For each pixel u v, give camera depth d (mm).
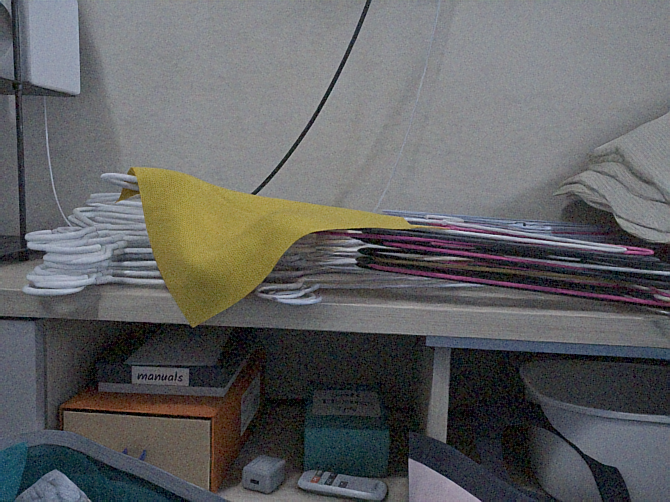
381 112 1003
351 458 793
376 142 1009
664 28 960
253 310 675
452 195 1011
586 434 717
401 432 938
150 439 736
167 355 817
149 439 736
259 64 1008
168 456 736
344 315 669
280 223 634
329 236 848
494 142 996
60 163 1050
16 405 712
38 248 667
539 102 984
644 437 702
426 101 996
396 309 664
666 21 958
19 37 856
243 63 1009
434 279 767
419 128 1002
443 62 987
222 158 1030
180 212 673
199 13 1005
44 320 720
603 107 979
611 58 970
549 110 985
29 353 704
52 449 658
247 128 1021
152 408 742
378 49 992
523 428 970
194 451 732
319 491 748
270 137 1020
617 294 694
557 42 972
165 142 1033
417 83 994
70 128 1041
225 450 782
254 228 645
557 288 699
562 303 709
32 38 867
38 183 1056
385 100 1000
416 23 983
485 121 994
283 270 793
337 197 1024
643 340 650
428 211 1017
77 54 977
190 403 761
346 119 1008
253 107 1016
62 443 655
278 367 1053
